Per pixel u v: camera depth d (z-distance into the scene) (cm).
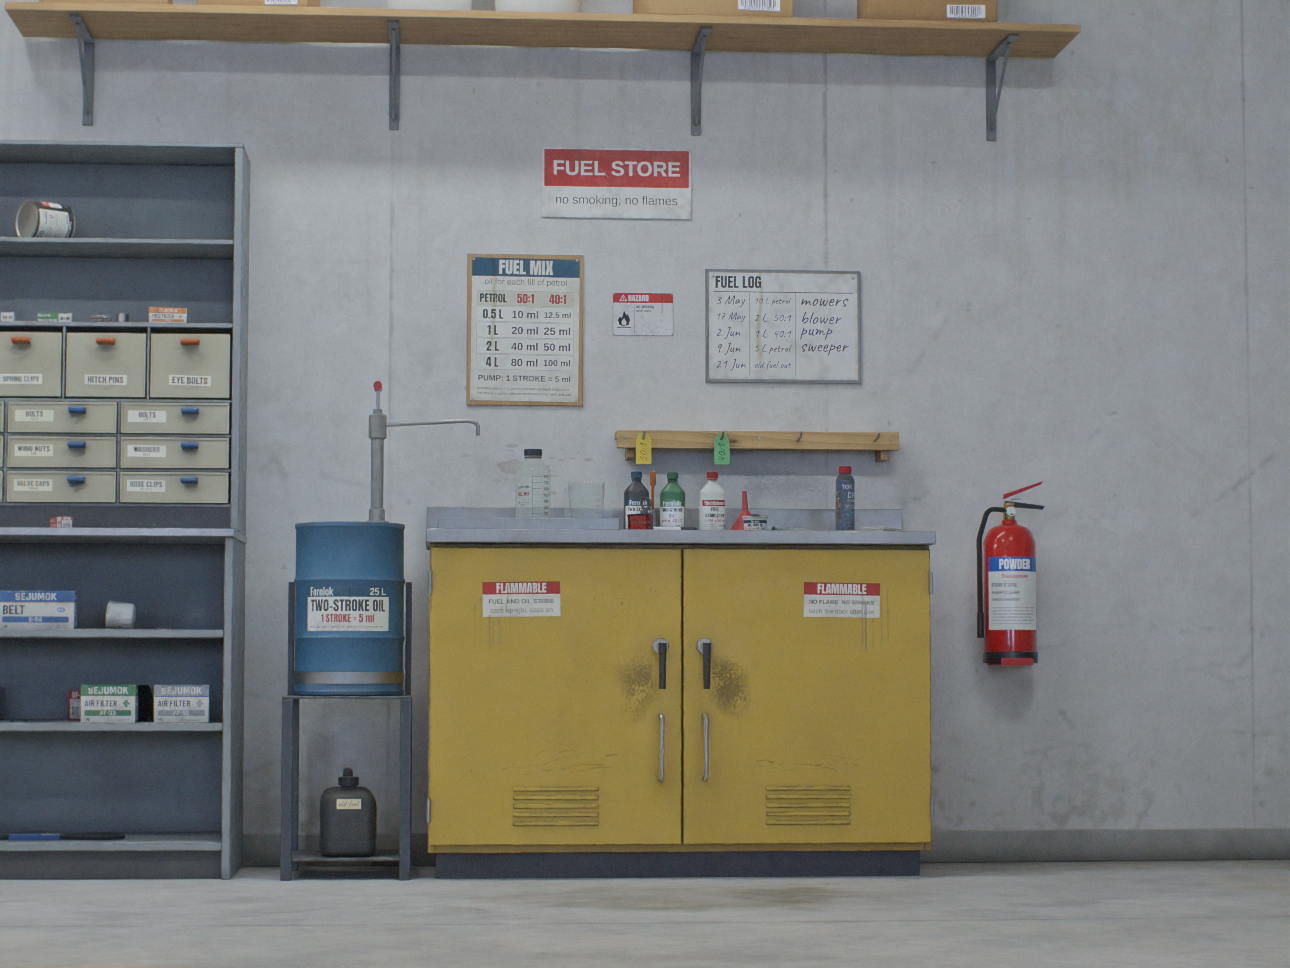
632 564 660.0
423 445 707.2
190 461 674.3
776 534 661.4
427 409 708.0
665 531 659.0
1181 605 722.4
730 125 720.6
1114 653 719.8
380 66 713.3
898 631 664.7
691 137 719.5
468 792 652.5
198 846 651.6
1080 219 727.4
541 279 712.3
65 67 705.8
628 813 655.6
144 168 704.4
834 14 725.4
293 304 706.8
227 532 656.0
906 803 661.9
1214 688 721.5
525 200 714.2
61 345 674.1
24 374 672.5
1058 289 725.5
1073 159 728.5
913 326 721.2
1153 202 729.6
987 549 706.1
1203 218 730.6
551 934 523.2
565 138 716.4
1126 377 725.5
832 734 661.5
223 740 653.6
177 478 673.7
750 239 718.9
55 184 702.0
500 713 654.6
